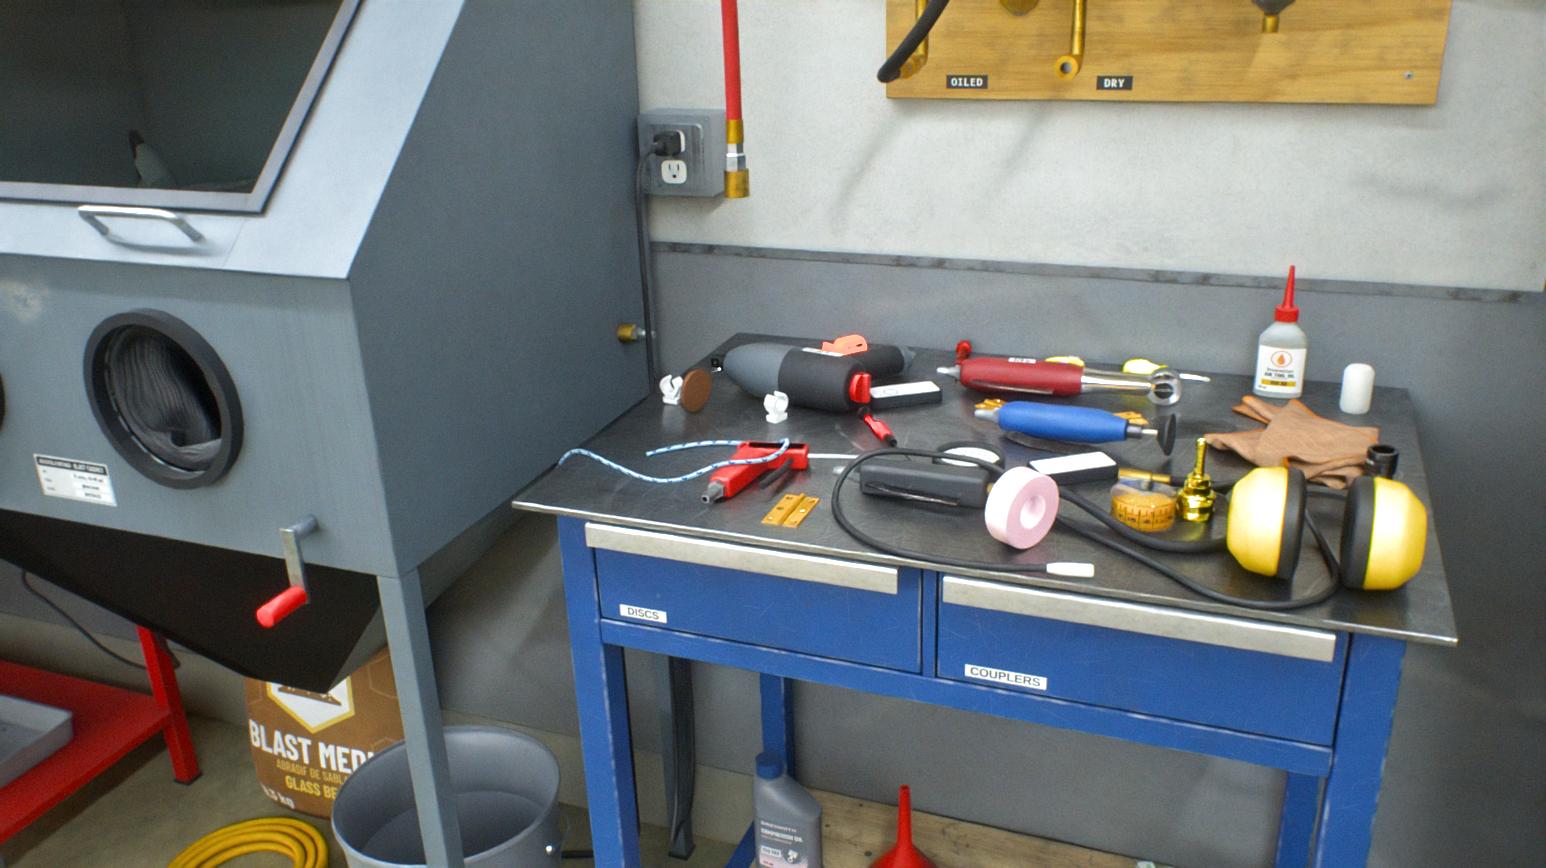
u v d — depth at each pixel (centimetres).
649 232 174.3
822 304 168.7
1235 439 128.6
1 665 242.0
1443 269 139.4
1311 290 145.1
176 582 151.6
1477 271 138.2
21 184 133.2
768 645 123.9
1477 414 143.5
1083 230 152.3
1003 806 187.7
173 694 225.4
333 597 138.9
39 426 140.1
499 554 206.4
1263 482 102.3
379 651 184.1
